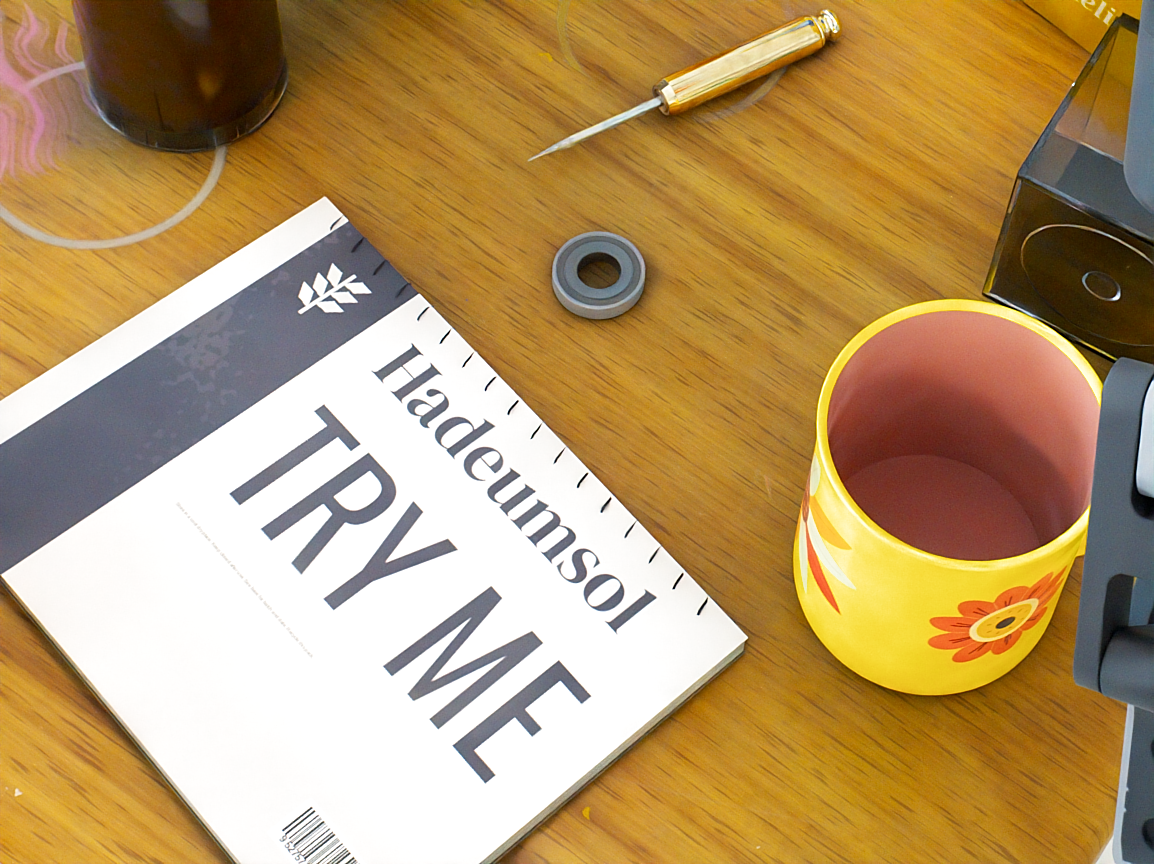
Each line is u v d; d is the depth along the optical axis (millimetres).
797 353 845
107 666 745
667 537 801
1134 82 453
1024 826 762
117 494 775
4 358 810
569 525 787
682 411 827
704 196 876
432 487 788
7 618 762
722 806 754
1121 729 783
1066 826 764
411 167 868
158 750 733
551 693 755
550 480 794
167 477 780
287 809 728
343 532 777
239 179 857
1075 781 772
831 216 877
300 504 780
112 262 834
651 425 823
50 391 792
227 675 747
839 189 884
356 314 820
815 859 749
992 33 932
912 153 897
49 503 771
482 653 760
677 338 842
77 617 752
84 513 771
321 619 760
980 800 765
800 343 847
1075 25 926
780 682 778
